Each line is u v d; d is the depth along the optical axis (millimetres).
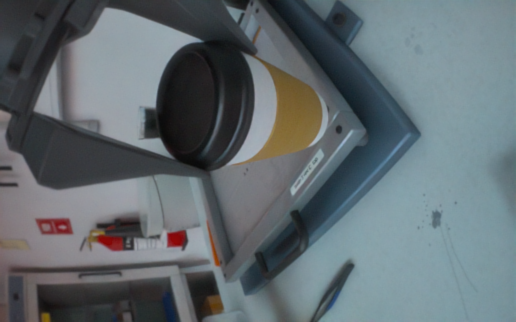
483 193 178
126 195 1127
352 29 282
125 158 110
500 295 156
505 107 161
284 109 154
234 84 127
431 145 219
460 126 196
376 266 267
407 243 238
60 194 988
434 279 210
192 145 142
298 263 378
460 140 196
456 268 193
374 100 248
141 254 1580
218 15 129
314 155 268
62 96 700
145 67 738
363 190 270
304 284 365
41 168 85
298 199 291
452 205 201
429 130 221
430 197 220
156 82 788
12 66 77
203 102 135
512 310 144
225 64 128
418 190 230
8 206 925
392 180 255
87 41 617
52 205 1018
